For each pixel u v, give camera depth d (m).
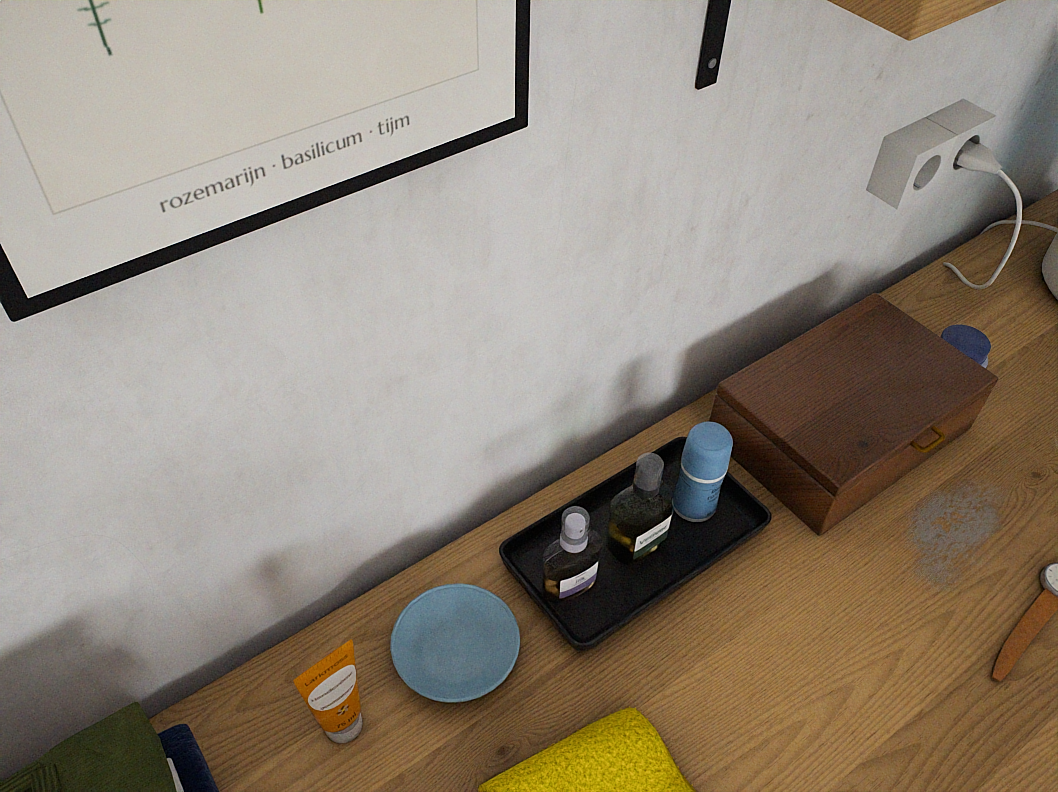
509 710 0.776
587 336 0.848
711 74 0.717
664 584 0.856
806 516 0.901
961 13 0.502
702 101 0.739
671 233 0.827
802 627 0.834
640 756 0.721
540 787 0.697
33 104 0.412
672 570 0.866
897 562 0.882
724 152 0.800
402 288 0.664
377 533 0.840
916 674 0.806
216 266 0.557
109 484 0.612
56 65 0.408
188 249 0.507
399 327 0.688
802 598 0.853
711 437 0.834
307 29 0.469
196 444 0.637
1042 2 0.979
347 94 0.506
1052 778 0.748
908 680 0.802
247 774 0.737
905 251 1.166
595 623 0.828
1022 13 0.967
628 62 0.661
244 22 0.447
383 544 0.857
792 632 0.830
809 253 1.012
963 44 0.933
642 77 0.680
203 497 0.674
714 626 0.833
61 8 0.395
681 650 0.816
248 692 0.782
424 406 0.765
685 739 0.763
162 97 0.446
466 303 0.717
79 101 0.424
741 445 0.939
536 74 0.616
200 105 0.460
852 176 0.963
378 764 0.744
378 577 0.887
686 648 0.818
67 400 0.552
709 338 0.993
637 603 0.842
